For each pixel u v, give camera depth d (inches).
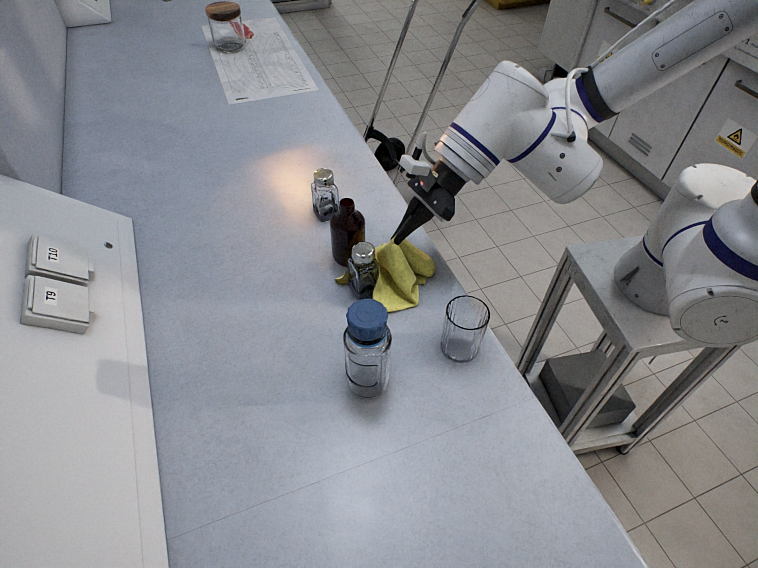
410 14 79.29
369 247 31.73
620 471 61.86
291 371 30.12
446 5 164.36
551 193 31.43
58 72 51.59
